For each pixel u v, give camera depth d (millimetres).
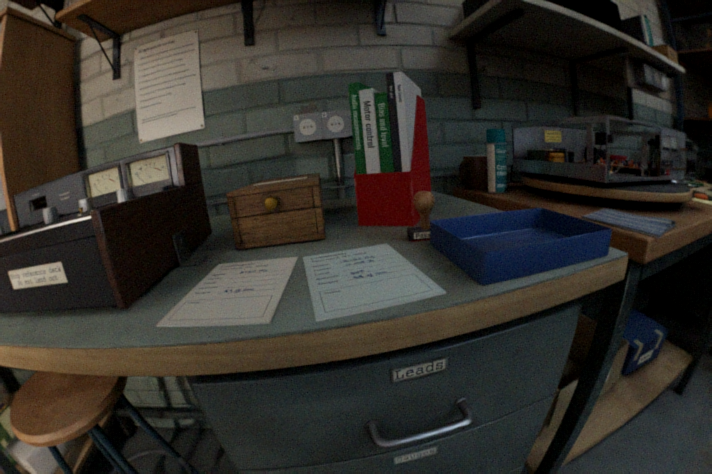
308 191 388
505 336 253
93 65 577
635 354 684
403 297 226
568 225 306
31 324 197
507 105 815
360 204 461
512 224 355
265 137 741
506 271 229
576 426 407
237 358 195
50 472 438
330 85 728
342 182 778
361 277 272
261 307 230
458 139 821
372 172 441
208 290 271
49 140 497
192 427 958
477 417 282
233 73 677
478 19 580
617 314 336
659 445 522
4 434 410
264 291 260
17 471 284
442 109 791
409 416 261
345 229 461
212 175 740
